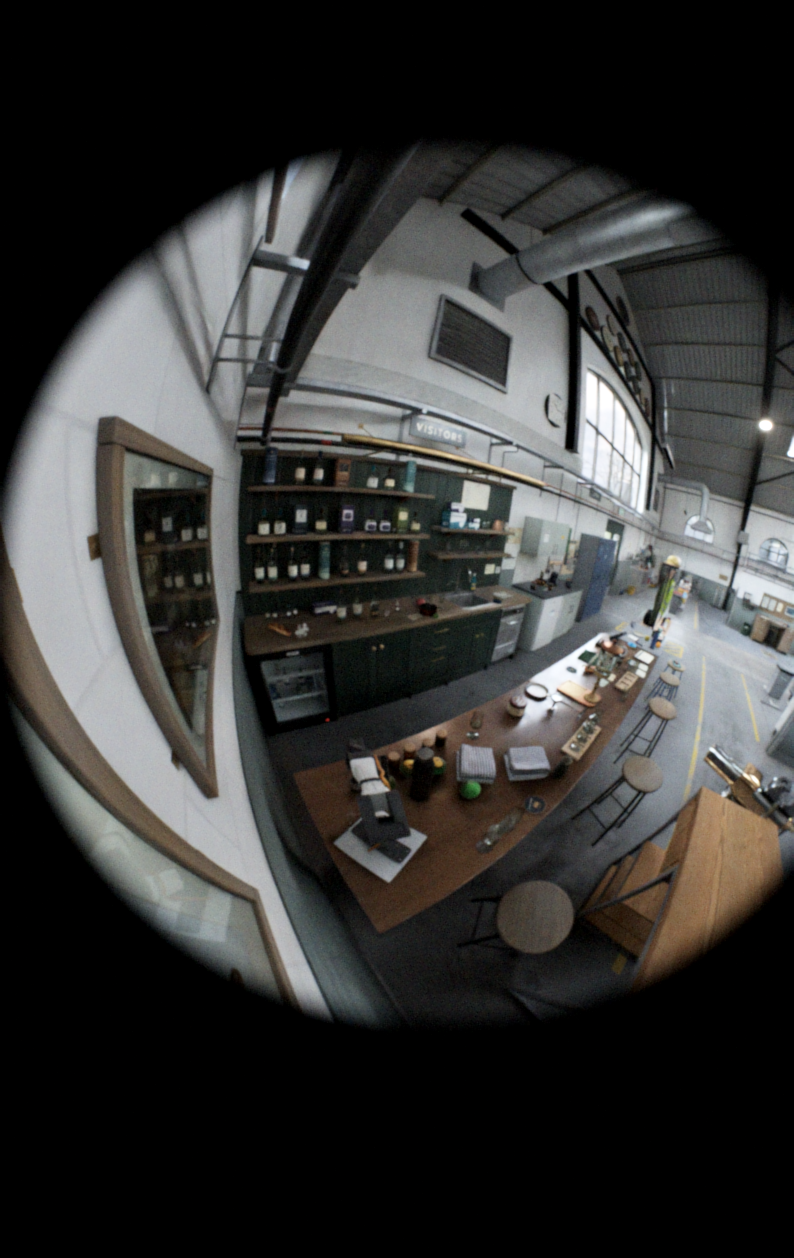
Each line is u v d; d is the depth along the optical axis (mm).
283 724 1829
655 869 603
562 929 385
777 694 2253
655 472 8835
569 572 5214
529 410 3251
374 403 2073
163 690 210
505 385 2819
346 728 2167
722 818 469
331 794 755
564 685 1611
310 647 1843
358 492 2208
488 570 3645
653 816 1233
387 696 2494
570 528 4501
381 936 572
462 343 2300
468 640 2979
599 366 4137
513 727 1258
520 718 1327
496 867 1064
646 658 2001
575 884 866
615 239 787
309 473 1959
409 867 532
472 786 829
